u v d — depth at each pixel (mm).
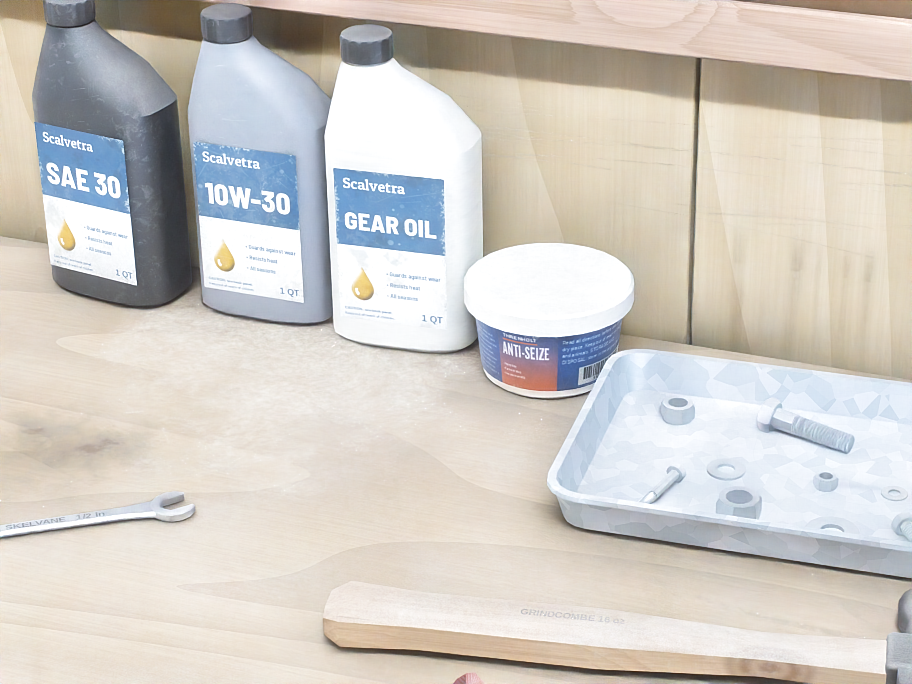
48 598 1218
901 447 1339
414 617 1155
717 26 1341
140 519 1289
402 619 1155
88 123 1470
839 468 1318
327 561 1246
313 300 1489
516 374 1398
